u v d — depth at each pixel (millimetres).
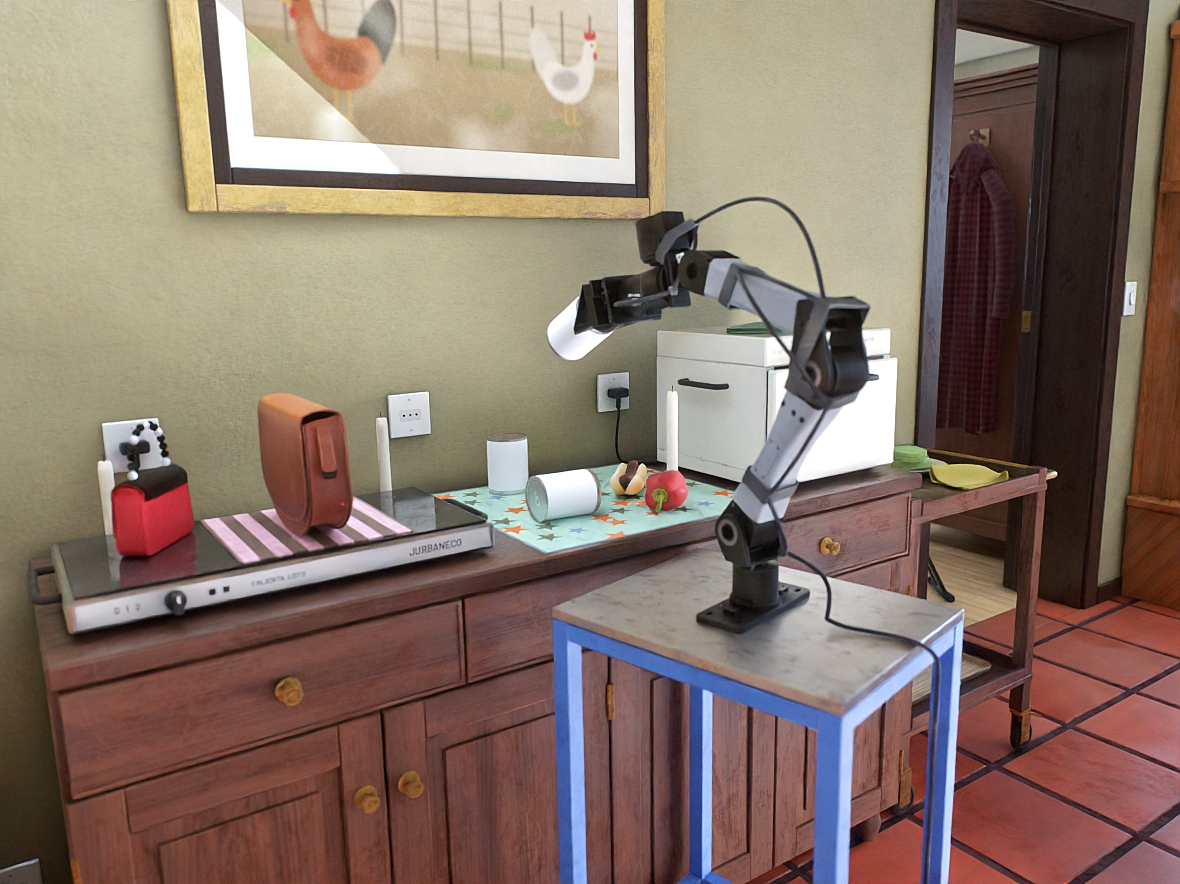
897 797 2009
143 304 1468
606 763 1517
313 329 1627
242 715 1163
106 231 1424
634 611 1260
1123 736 2454
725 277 1184
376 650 1255
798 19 2166
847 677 1044
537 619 1399
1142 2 2973
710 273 1208
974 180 3669
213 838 1165
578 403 1971
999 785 2237
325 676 1219
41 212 1372
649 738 1576
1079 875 1909
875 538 1838
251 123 1511
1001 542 4176
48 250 1384
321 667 1214
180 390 1518
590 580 1446
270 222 1559
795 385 1100
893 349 2540
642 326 2038
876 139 2378
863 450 1823
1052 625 3212
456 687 1343
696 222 1293
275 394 1391
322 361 1644
